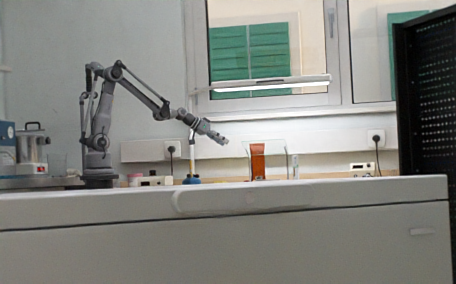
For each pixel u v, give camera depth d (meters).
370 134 4.412
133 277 1.746
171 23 4.722
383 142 4.397
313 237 1.957
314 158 4.536
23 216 1.646
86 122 4.021
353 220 2.012
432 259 2.119
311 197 1.933
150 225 1.769
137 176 4.606
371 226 2.036
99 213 1.719
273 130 4.586
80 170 4.816
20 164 4.321
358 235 2.016
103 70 4.067
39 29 4.889
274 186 1.889
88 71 4.458
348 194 2.009
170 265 1.786
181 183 4.668
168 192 1.792
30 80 4.894
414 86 3.133
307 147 4.498
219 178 4.623
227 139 4.232
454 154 2.929
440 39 2.986
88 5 4.829
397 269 2.066
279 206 1.893
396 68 3.118
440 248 2.132
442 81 2.983
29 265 1.647
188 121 4.189
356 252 2.011
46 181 3.911
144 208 1.765
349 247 2.002
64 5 4.860
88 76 4.455
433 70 3.034
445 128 2.975
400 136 3.109
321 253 1.965
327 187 1.982
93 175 3.900
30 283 1.646
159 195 1.782
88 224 1.721
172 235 1.791
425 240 2.111
